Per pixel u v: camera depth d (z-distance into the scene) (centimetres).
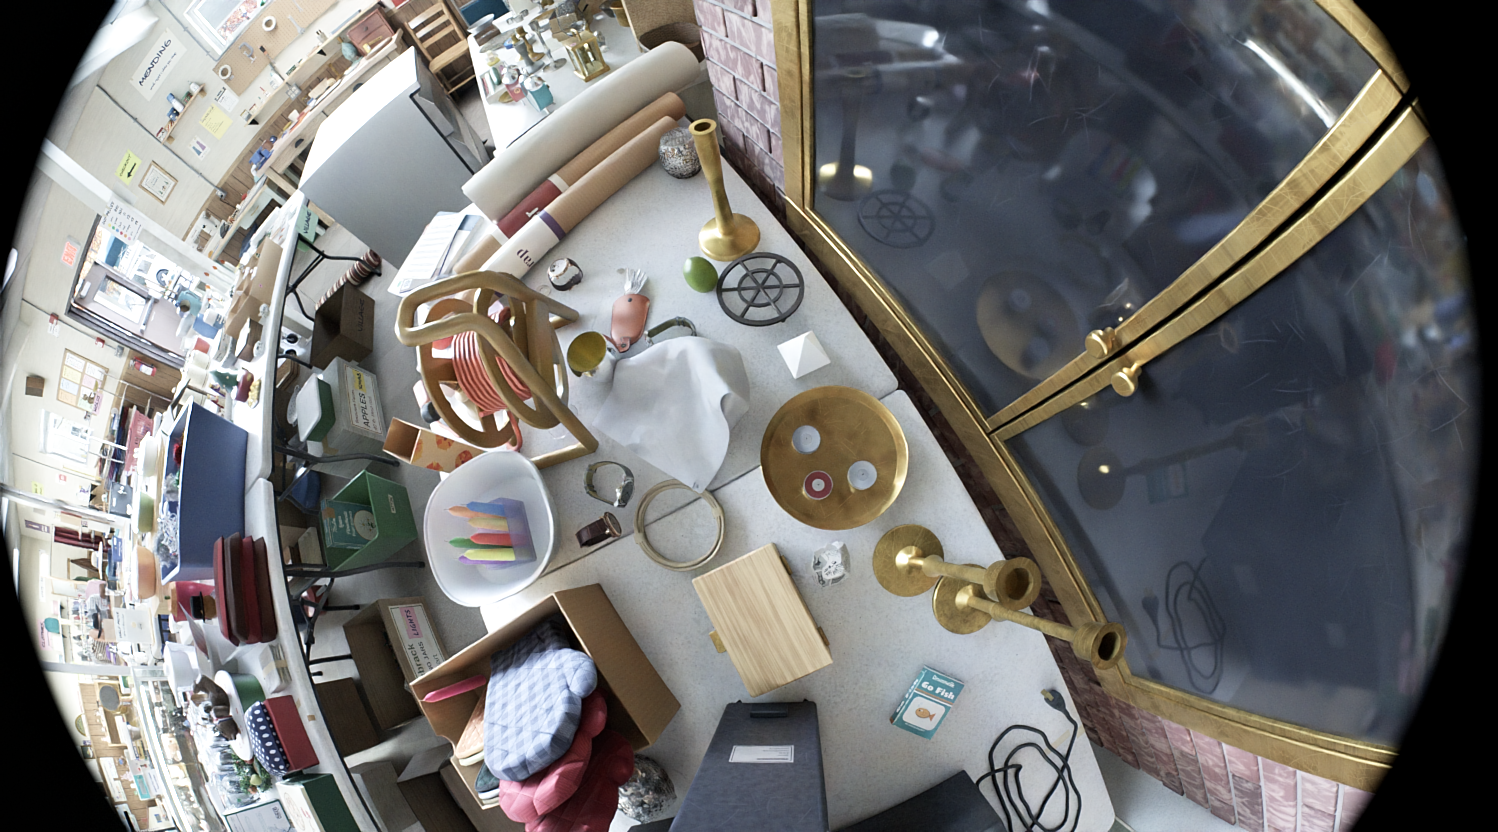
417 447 48.5
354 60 166.0
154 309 174.4
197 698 45.1
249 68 106.8
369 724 114.1
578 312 68.1
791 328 63.3
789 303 64.6
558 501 59.9
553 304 58.2
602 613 50.0
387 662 116.6
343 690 113.9
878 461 55.5
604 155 75.0
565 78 100.1
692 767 45.7
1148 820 27.6
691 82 86.5
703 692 49.2
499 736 31.0
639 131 76.4
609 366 59.4
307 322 187.5
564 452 59.8
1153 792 32.2
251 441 78.7
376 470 152.5
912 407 57.3
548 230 70.1
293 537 144.8
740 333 64.1
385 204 138.0
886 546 51.4
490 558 48.3
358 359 172.6
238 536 57.6
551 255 74.9
